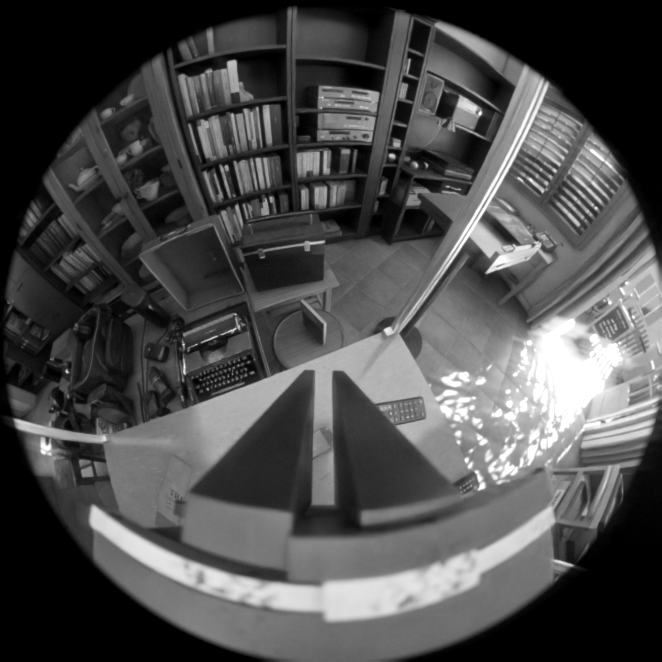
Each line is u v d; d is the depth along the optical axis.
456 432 1.150
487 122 0.888
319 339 1.046
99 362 0.511
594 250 0.711
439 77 0.542
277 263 0.818
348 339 1.404
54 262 0.485
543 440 1.081
